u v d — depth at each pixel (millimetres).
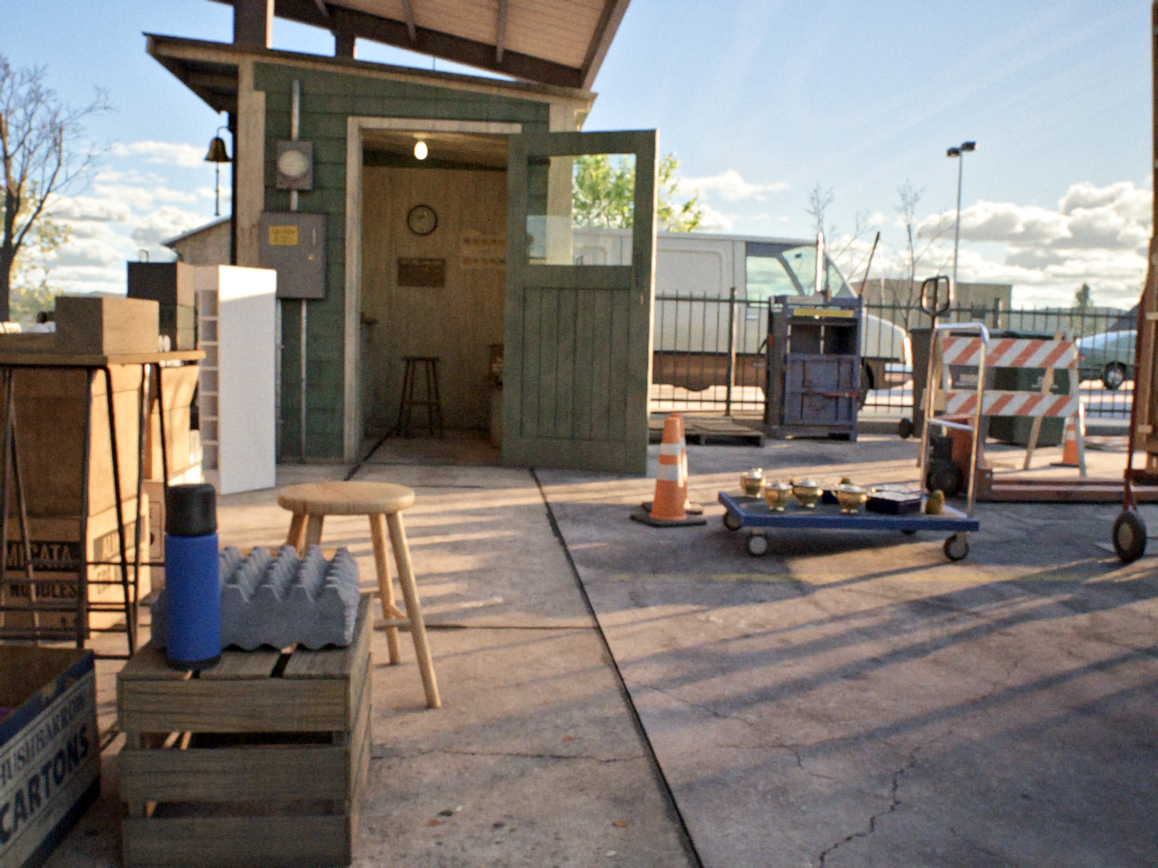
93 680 1606
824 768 1835
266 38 7356
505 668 2362
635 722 2045
